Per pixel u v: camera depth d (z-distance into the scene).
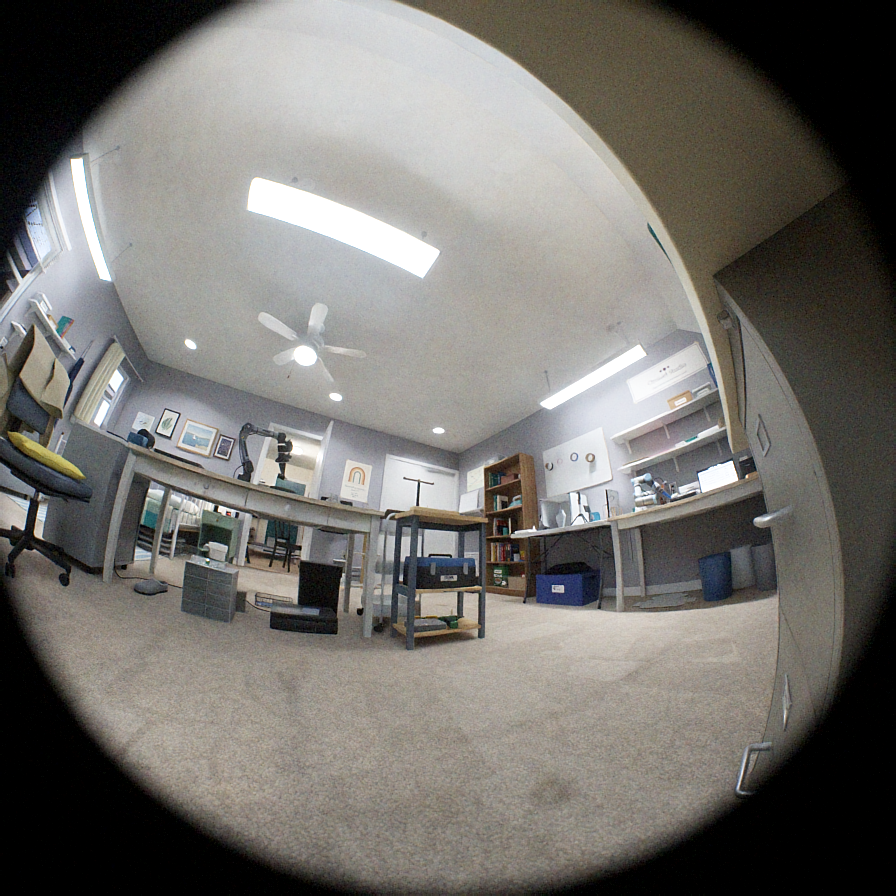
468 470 4.724
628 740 0.254
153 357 2.361
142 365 2.249
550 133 0.821
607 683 0.552
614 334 2.262
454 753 0.323
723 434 1.461
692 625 0.766
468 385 3.178
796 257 0.058
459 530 1.741
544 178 1.138
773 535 0.194
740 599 0.772
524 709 0.502
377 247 1.269
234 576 0.956
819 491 0.056
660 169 0.077
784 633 0.098
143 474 0.873
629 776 0.147
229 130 0.624
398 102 0.748
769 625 0.384
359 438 4.131
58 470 0.288
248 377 2.989
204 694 0.282
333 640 1.010
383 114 0.806
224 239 1.323
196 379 2.845
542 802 0.148
